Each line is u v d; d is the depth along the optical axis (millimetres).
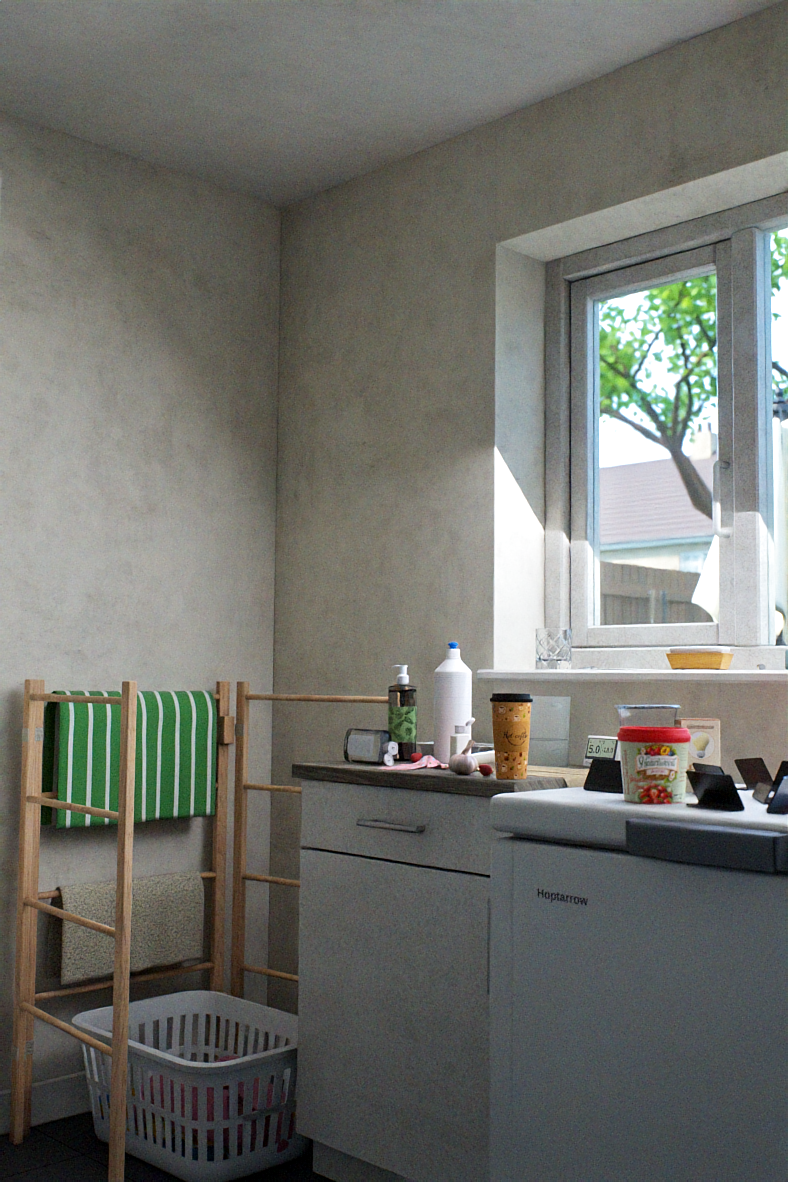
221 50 2785
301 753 3496
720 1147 1734
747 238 2801
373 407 3370
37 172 3155
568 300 3188
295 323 3629
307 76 2901
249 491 3576
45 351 3147
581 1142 1900
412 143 3257
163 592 3358
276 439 3654
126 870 2545
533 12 2614
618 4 2580
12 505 3065
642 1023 1835
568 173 2936
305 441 3565
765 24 2587
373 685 3305
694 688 2612
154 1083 2737
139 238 3357
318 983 2698
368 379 3391
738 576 2766
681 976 1794
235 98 3015
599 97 2885
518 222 3039
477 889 2392
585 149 2905
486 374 3084
